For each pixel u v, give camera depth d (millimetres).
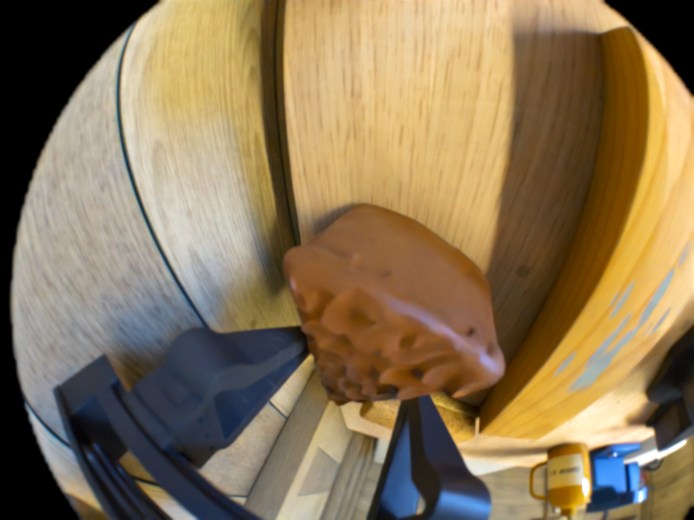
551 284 100
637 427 166
